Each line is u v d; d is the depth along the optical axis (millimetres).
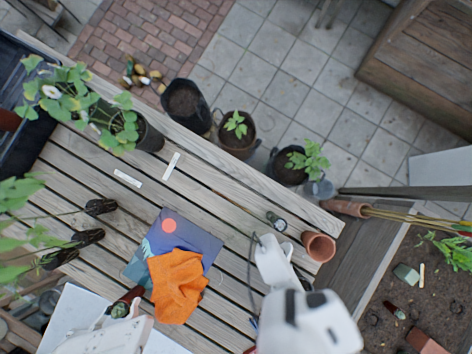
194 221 375
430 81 990
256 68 1217
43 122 356
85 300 511
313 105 1206
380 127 1207
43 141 374
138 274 367
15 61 386
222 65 1217
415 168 1141
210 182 379
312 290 306
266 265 226
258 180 379
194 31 1229
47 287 1146
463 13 708
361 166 1189
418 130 1203
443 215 1175
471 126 1092
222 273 370
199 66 1217
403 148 1196
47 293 992
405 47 911
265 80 1213
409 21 773
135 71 1217
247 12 1237
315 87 1214
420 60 927
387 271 650
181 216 373
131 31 1228
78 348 253
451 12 722
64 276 1066
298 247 373
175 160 380
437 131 1201
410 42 882
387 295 647
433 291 647
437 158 1012
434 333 640
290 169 850
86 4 1235
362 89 1212
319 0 1243
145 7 1236
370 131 1201
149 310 366
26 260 1146
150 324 280
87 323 508
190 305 363
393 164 1190
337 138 1197
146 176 380
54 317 508
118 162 380
